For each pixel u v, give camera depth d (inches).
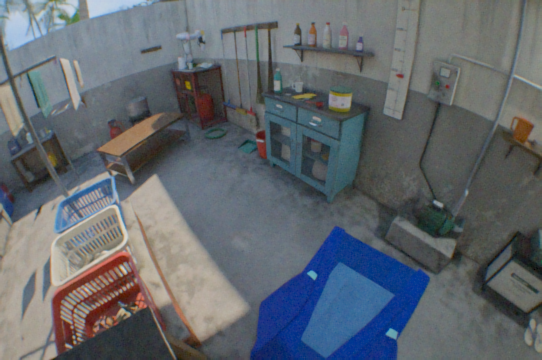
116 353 17.43
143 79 131.97
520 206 35.78
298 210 76.90
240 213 76.70
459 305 42.49
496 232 43.68
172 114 115.84
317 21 62.81
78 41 87.69
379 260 58.39
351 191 83.75
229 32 100.16
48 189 92.90
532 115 27.06
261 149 101.50
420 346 37.01
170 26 124.30
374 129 67.22
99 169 106.22
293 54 78.31
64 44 81.99
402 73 50.44
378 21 48.15
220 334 44.25
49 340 33.52
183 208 79.35
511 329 31.17
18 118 44.97
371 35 52.15
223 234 69.32
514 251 34.89
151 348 18.79
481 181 44.28
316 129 66.50
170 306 38.78
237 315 48.30
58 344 19.76
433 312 43.06
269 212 76.66
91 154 123.53
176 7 118.85
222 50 113.88
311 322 46.06
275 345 41.72
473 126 41.30
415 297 47.23
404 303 46.59
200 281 55.80
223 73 124.22
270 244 65.79
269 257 62.06
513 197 37.13
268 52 84.52
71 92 54.83
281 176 93.13
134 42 114.04
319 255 61.51
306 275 56.39
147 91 138.39
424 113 51.38
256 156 106.85
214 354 40.23
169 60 137.75
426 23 38.63
